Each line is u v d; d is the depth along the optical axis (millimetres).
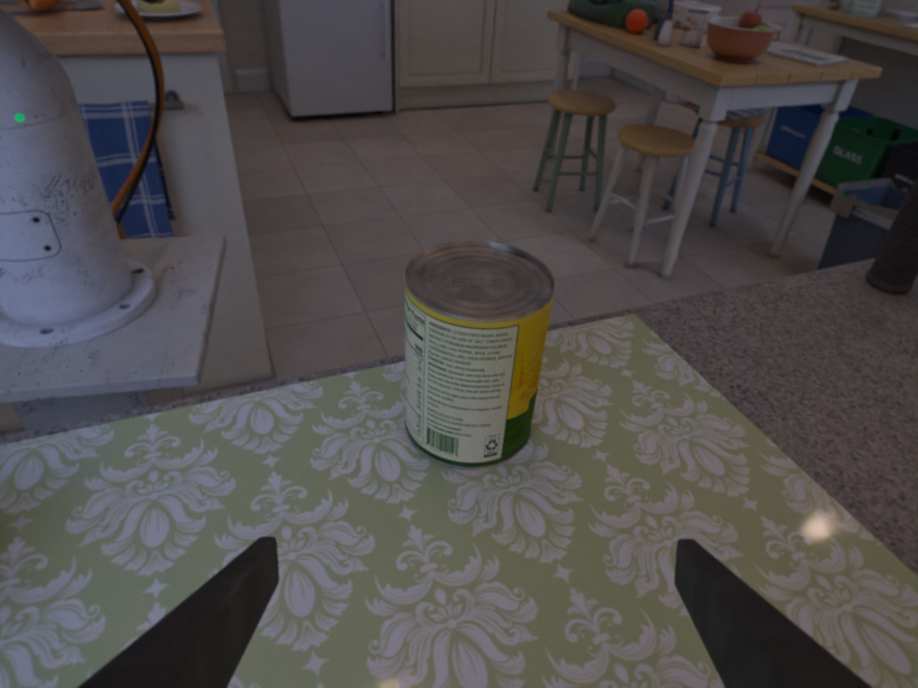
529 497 327
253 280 1570
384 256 2364
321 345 1898
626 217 2783
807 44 3334
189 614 108
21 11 1201
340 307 2069
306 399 377
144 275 525
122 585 274
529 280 313
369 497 321
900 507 341
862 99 3118
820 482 352
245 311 1611
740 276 2410
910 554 316
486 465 339
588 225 2692
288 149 3196
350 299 2112
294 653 255
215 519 304
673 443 366
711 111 1966
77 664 246
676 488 338
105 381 432
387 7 3308
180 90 1262
